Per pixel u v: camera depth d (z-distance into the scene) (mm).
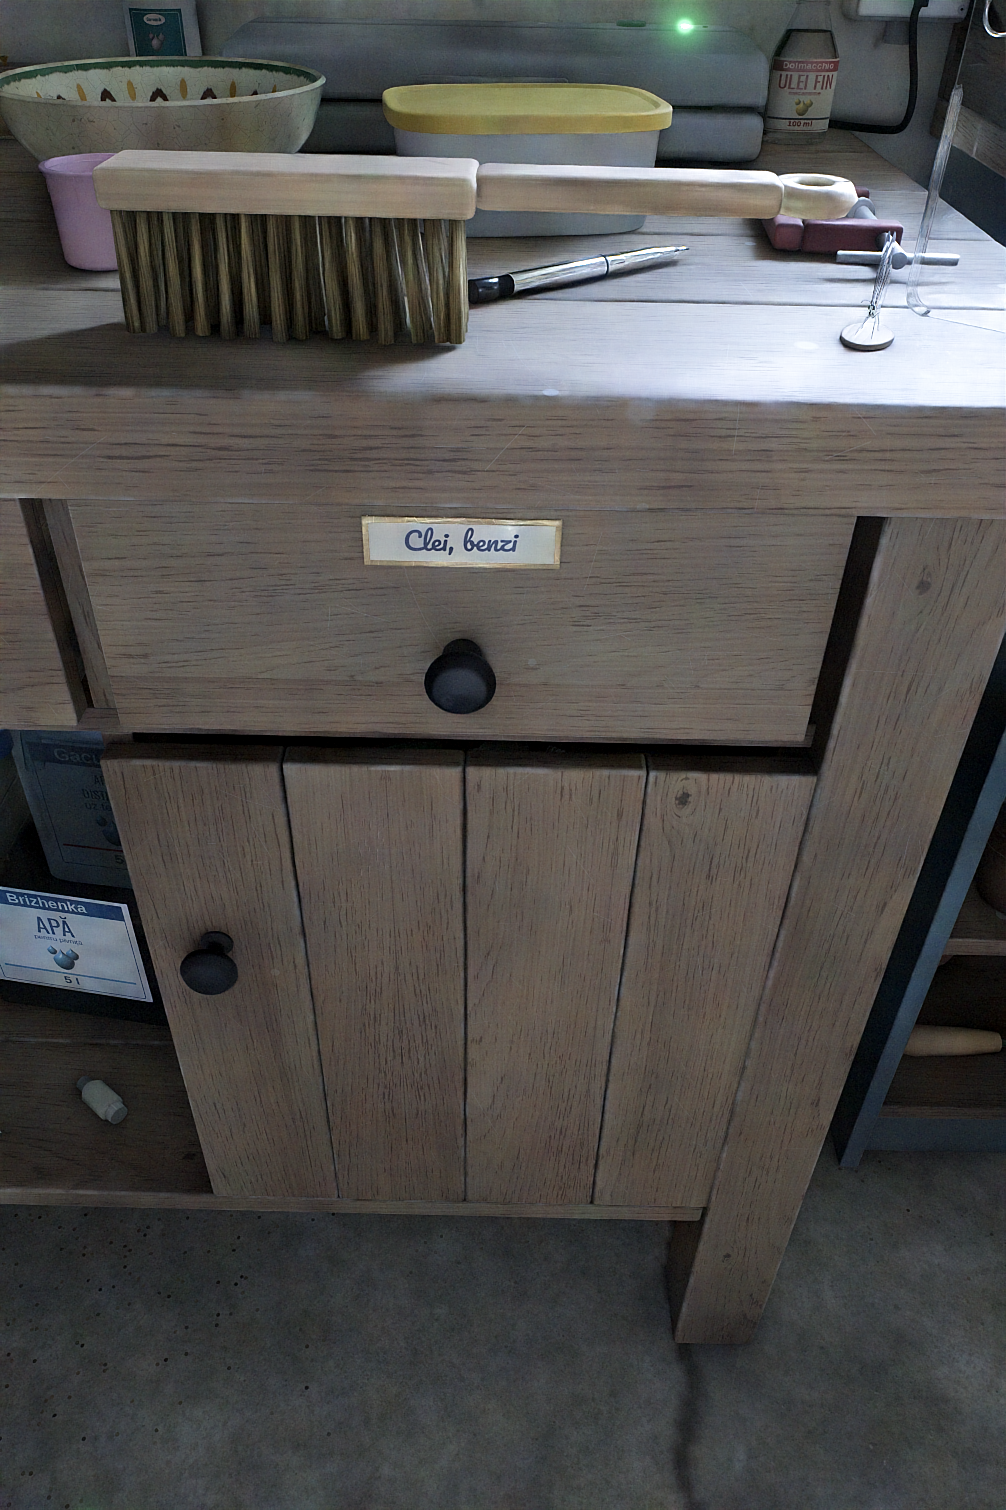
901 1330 1014
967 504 449
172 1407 953
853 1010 706
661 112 586
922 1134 1139
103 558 518
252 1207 879
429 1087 771
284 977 701
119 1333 1001
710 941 674
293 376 437
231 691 564
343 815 615
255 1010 722
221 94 711
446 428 433
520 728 576
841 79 915
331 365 448
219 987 660
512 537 506
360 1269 1051
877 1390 973
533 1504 900
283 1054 751
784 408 426
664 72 737
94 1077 953
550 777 596
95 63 690
